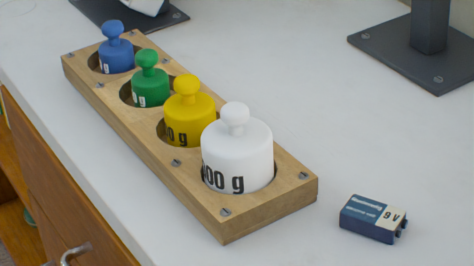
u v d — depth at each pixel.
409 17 0.859
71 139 0.715
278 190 0.600
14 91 0.816
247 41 0.847
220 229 0.578
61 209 0.803
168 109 0.655
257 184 0.602
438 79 0.746
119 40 0.767
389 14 0.884
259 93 0.761
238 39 0.852
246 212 0.583
